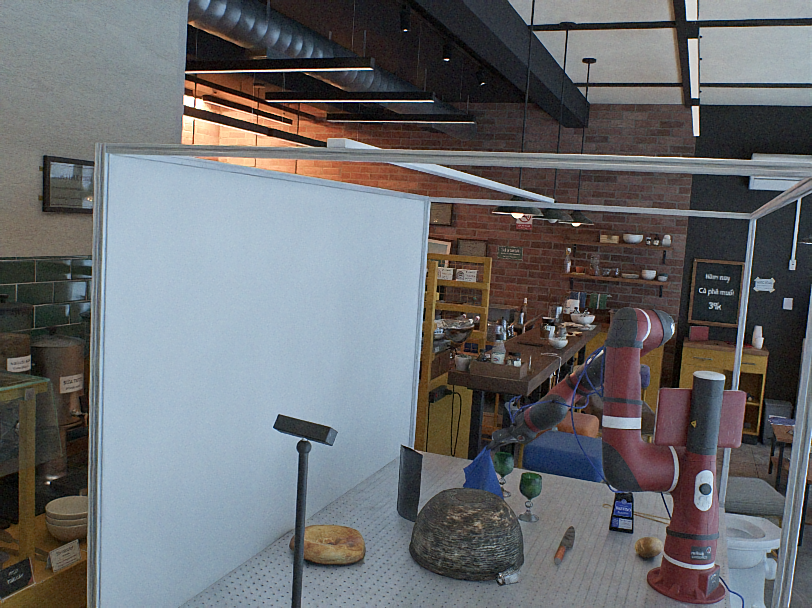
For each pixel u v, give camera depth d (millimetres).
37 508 2088
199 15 3497
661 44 4862
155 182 1598
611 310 7093
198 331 1788
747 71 5434
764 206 2041
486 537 2074
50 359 2229
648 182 7087
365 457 2800
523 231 7553
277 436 2182
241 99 7091
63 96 2503
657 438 2063
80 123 2584
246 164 8666
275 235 2066
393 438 3048
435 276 3897
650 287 7149
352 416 2656
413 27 4868
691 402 2051
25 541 1706
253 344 2017
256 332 2025
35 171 2429
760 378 6703
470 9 3556
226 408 1927
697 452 2028
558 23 4547
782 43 4615
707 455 2022
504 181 7587
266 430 2122
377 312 2773
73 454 2581
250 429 2043
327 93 4905
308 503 2405
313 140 5500
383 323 2836
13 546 1885
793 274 6691
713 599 2007
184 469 1788
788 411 6554
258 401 2068
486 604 1932
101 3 2615
